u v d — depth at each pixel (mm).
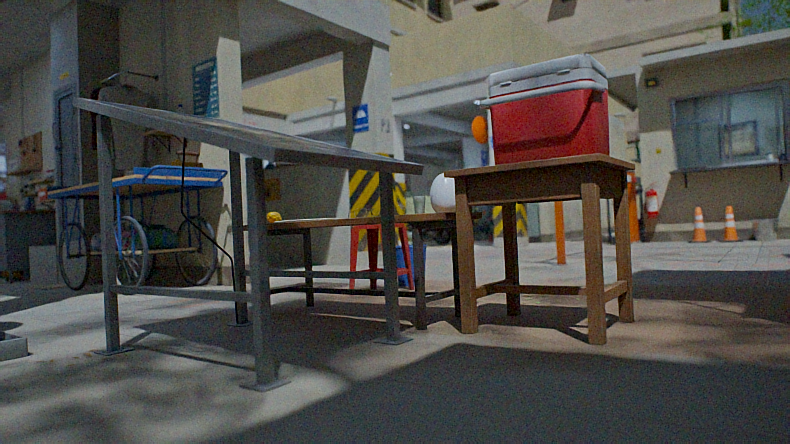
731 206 6905
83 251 4859
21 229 5668
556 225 4621
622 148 13618
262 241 1403
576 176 1703
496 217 8330
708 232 7072
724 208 6953
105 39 5068
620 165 1827
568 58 1734
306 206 6295
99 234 4449
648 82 7368
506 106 1866
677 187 7285
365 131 5740
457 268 2297
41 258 5453
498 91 1880
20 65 6620
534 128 1810
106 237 1889
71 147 4998
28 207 5803
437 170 17267
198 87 4398
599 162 1676
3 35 5625
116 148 4465
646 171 7518
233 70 4316
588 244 1674
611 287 1811
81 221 4869
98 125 1898
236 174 2363
